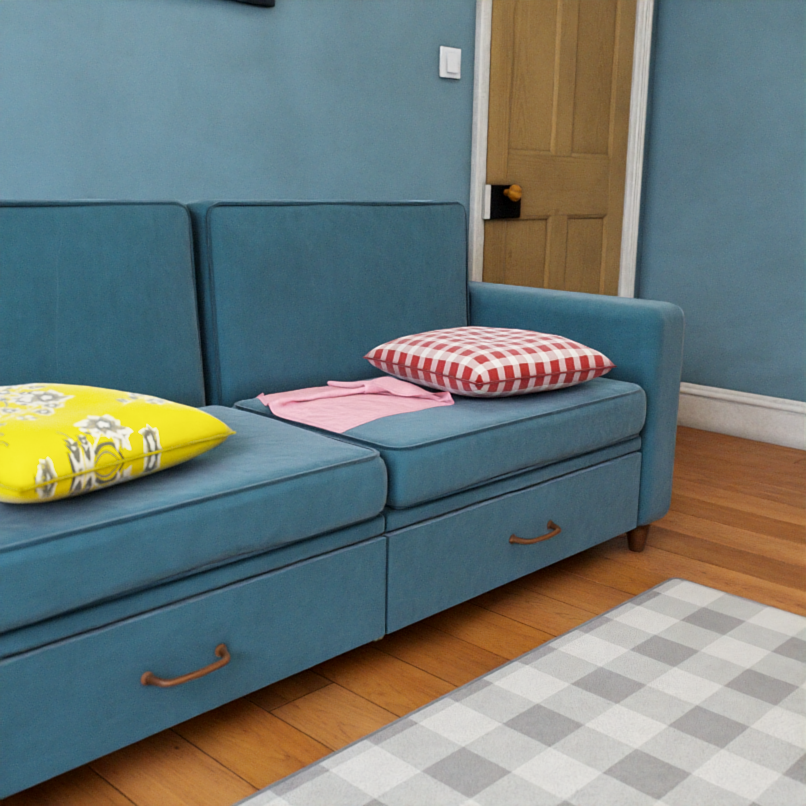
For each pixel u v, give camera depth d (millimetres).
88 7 2156
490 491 1990
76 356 1879
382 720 1716
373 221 2403
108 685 1417
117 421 1442
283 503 1579
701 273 3757
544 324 2545
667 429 2443
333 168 2721
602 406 2208
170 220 2001
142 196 2322
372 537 1802
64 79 2144
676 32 3693
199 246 2092
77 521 1354
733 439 3689
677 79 3716
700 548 2565
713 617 2139
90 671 1393
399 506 1799
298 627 1667
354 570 1742
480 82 3057
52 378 1854
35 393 1541
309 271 2265
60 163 2167
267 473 1583
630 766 1583
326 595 1703
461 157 3082
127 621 1430
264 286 2177
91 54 2178
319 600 1692
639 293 3952
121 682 1432
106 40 2197
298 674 1870
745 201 3599
